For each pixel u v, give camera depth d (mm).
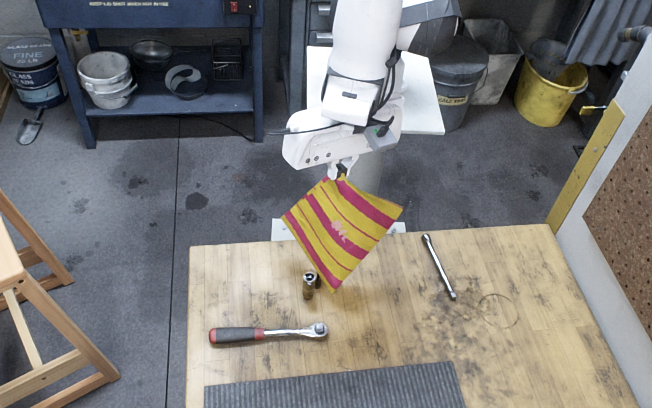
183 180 2461
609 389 1006
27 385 1620
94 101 2414
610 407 985
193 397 938
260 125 2575
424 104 1502
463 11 2950
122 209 2331
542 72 2827
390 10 739
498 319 1081
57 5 2025
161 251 2210
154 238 2248
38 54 2557
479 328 1065
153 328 1995
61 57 2189
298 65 2291
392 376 985
